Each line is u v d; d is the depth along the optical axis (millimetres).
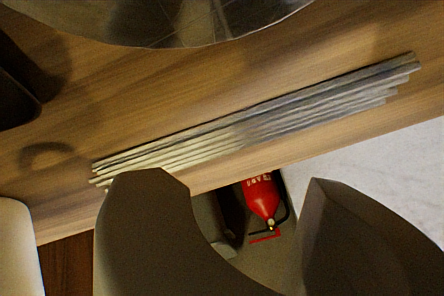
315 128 294
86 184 286
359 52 226
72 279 1362
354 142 333
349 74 239
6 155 232
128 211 96
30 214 307
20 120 193
